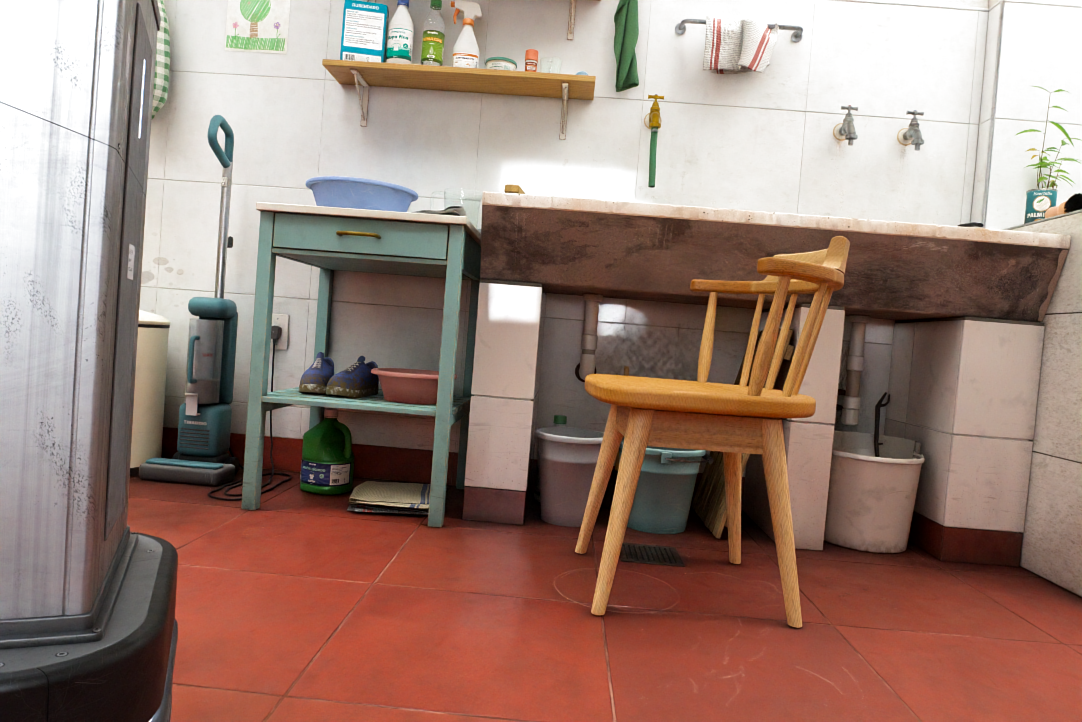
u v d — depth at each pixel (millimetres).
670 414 1382
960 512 1883
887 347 2285
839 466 1954
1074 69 2168
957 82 2251
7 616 539
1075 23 2163
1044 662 1266
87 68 539
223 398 2238
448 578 1475
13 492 536
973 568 1842
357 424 2361
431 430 2352
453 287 1825
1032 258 1809
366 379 2062
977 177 2240
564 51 2297
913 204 2268
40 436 541
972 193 2260
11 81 520
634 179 2301
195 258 2366
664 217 1828
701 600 1460
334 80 2332
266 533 1678
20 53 521
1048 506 1794
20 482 538
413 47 2316
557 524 1958
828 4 2260
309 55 2330
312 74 2332
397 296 2343
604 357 2322
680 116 2289
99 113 544
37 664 513
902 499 1908
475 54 2214
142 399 2129
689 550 1817
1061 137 2175
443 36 2219
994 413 1872
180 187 2360
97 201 547
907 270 1844
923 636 1351
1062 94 2171
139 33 618
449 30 2310
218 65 2343
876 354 2287
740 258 1862
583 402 2329
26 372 535
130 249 659
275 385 2368
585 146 2304
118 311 614
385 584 1414
